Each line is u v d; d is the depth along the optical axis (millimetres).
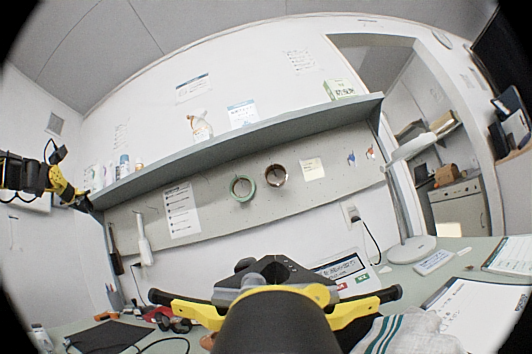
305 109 567
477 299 96
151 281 675
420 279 291
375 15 964
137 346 260
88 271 705
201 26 901
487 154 628
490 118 672
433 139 314
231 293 101
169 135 837
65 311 363
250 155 733
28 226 333
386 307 272
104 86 933
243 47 940
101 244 740
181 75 936
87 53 587
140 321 439
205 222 688
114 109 964
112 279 686
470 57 852
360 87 804
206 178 706
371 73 1873
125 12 523
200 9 768
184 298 95
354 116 665
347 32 914
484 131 661
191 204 708
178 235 683
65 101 752
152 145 837
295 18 987
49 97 567
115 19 522
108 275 692
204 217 693
